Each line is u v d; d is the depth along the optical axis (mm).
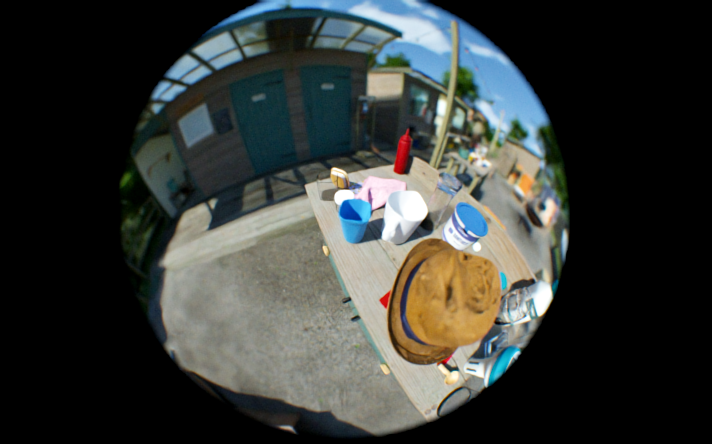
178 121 677
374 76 2603
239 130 1612
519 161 2439
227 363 310
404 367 112
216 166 1767
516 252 149
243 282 934
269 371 401
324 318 795
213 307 668
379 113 3325
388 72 2134
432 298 128
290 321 755
